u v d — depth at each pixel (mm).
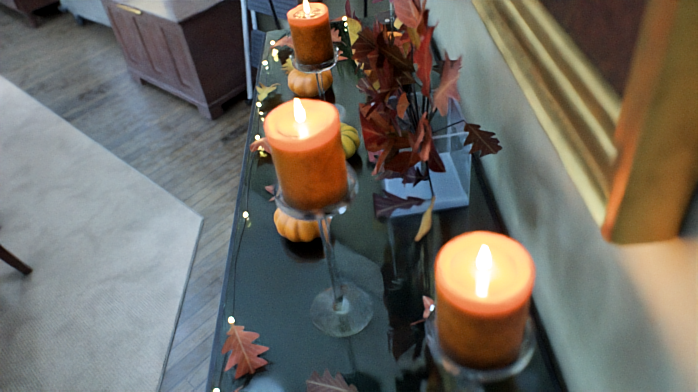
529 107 663
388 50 728
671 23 268
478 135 752
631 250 441
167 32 2466
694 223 350
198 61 2462
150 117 2750
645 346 437
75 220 2195
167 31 2462
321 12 987
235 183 2246
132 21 2650
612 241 371
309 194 561
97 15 3456
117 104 2901
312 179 548
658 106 297
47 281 1952
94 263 1990
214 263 1916
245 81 2707
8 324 1822
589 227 522
